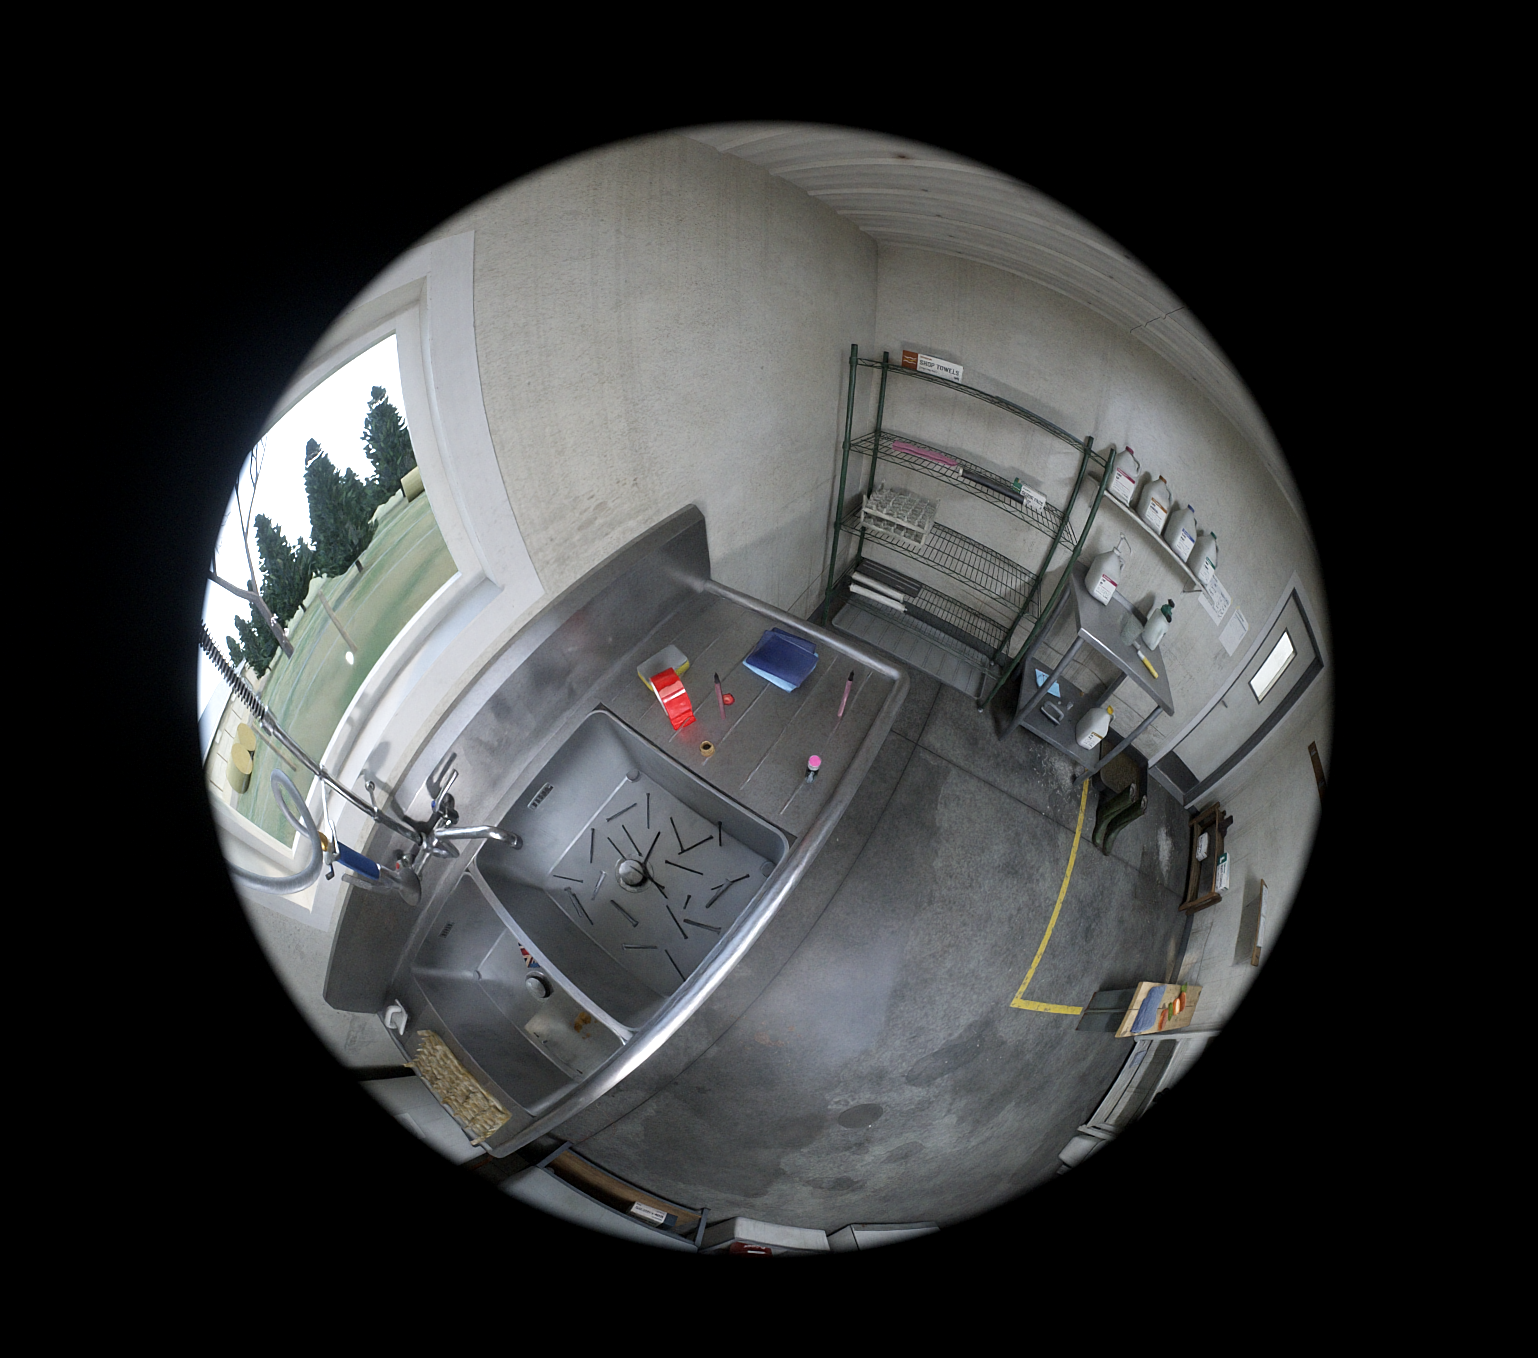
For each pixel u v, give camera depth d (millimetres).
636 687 835
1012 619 1776
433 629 471
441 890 481
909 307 772
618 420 532
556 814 801
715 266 338
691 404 651
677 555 859
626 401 513
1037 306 353
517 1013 511
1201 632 720
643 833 938
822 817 647
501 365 242
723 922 802
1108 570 983
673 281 325
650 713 795
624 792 1006
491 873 590
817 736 765
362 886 143
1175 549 609
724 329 536
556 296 197
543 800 741
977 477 1075
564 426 443
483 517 411
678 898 836
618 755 953
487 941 619
